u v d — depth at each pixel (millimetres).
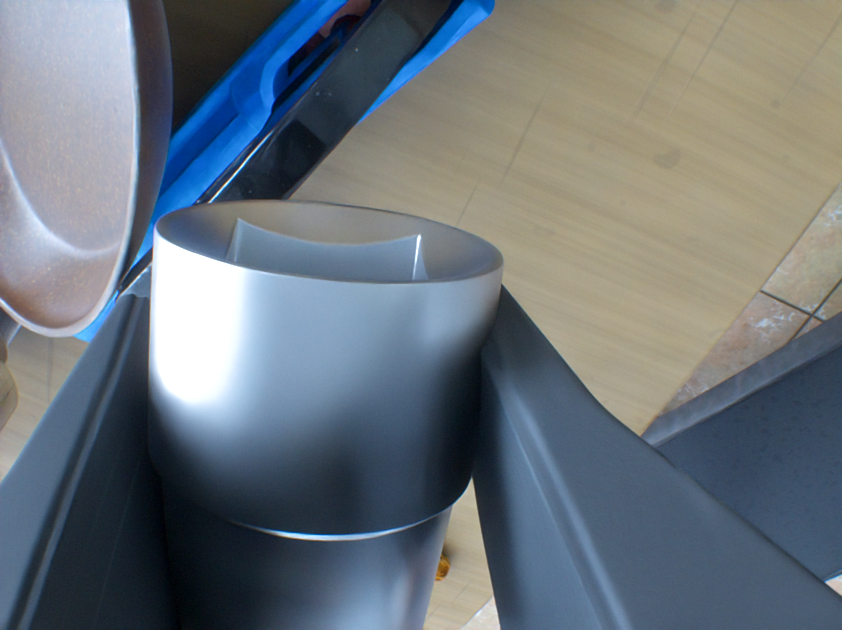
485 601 420
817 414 1150
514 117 242
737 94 222
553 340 295
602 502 50
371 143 256
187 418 63
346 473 61
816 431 1173
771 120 224
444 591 420
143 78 166
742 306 269
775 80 216
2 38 240
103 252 230
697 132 232
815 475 1236
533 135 244
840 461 1206
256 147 164
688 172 242
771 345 1329
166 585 73
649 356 291
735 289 265
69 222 240
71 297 231
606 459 54
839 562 1378
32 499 54
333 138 165
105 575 59
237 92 214
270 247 80
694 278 266
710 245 257
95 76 210
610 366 298
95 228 230
